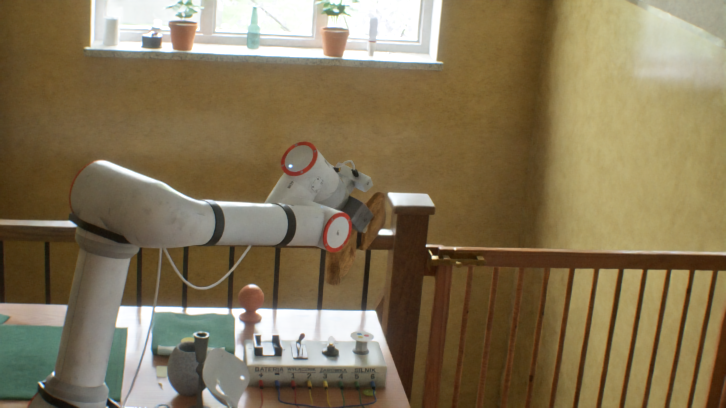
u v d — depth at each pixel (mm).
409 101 5338
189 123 5240
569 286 3043
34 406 2112
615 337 4347
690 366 3691
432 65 5262
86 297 2056
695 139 3709
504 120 5426
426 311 5687
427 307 5681
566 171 4963
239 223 2075
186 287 2909
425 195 2953
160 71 5148
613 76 4442
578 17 4851
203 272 5476
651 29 4081
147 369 2569
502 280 5686
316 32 5354
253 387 2530
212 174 5329
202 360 2348
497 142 5456
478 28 5270
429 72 5307
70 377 2074
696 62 3711
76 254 5367
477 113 5398
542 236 5265
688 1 3776
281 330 2816
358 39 5412
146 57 5084
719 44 3547
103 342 2082
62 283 5404
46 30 5023
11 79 5071
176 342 2674
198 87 5193
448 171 5471
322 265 2937
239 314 2869
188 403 2439
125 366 2574
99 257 2046
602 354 4474
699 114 3683
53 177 5237
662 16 3987
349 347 2634
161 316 2793
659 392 3924
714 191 3564
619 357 4299
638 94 4191
